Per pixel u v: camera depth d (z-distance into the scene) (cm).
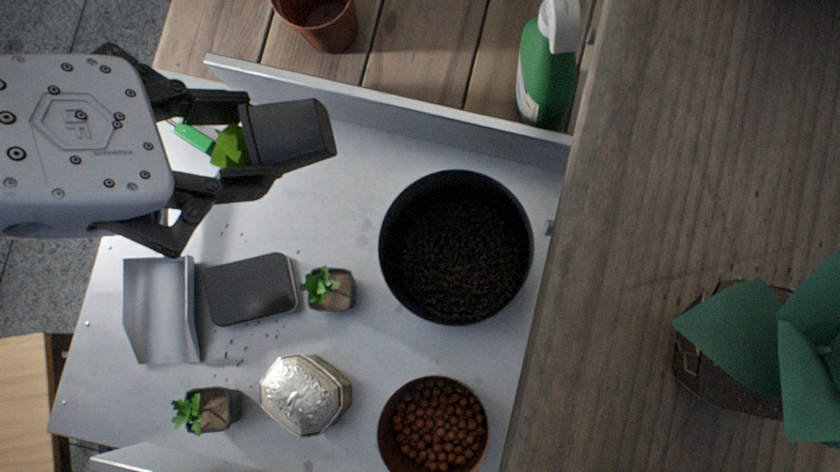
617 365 21.5
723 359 14.7
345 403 71.1
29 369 87.6
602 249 21.8
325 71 78.3
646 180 22.1
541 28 56.6
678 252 21.9
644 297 21.7
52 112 33.7
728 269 21.8
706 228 21.9
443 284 72.9
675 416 21.3
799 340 13.6
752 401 17.1
